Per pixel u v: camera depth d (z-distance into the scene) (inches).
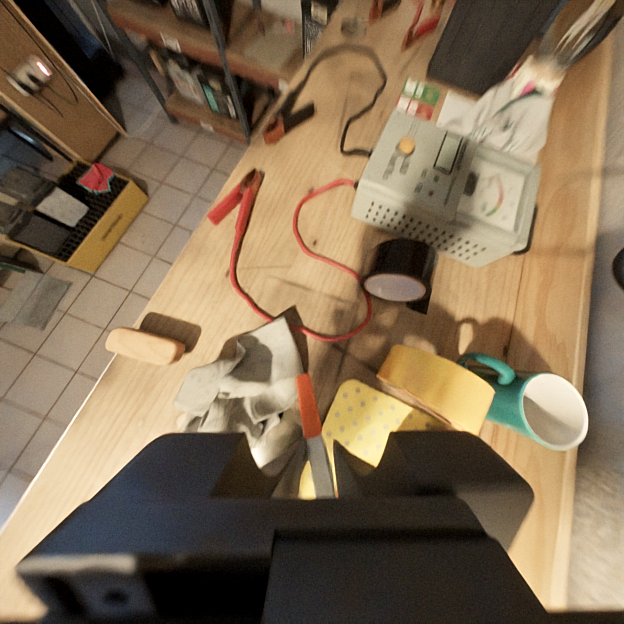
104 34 56.00
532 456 8.29
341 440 9.45
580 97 13.33
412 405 10.19
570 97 14.18
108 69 54.77
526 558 7.30
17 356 40.89
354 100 14.45
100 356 41.93
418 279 7.69
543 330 9.81
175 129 55.58
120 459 8.85
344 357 10.46
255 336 10.22
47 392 39.87
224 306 10.62
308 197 12.15
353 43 15.76
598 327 8.43
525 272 12.05
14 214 34.28
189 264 10.98
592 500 6.82
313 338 10.58
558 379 7.19
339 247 11.83
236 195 11.36
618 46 12.88
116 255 46.80
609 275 8.76
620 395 7.15
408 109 14.37
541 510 7.42
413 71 15.54
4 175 35.37
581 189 10.79
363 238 12.07
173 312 10.37
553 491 7.32
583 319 8.61
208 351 10.08
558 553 6.67
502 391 7.56
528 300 11.16
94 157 49.51
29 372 40.40
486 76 14.17
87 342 42.34
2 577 7.77
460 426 6.23
